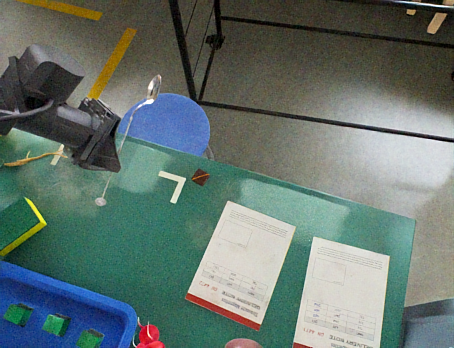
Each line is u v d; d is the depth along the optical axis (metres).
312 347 0.661
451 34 1.930
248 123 1.739
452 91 1.786
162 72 1.872
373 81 1.820
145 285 0.713
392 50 1.896
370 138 1.692
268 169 1.640
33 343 0.674
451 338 0.899
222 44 1.937
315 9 2.023
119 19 2.026
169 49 1.932
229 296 0.700
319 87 1.813
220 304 0.694
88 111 0.580
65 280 0.721
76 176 0.811
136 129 1.206
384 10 2.009
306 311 0.686
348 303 0.690
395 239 0.739
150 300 0.702
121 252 0.740
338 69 1.855
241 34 1.962
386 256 0.724
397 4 0.947
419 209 1.550
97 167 0.620
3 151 0.840
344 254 0.727
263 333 0.674
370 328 0.672
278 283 0.709
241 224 0.756
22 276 0.700
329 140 1.692
